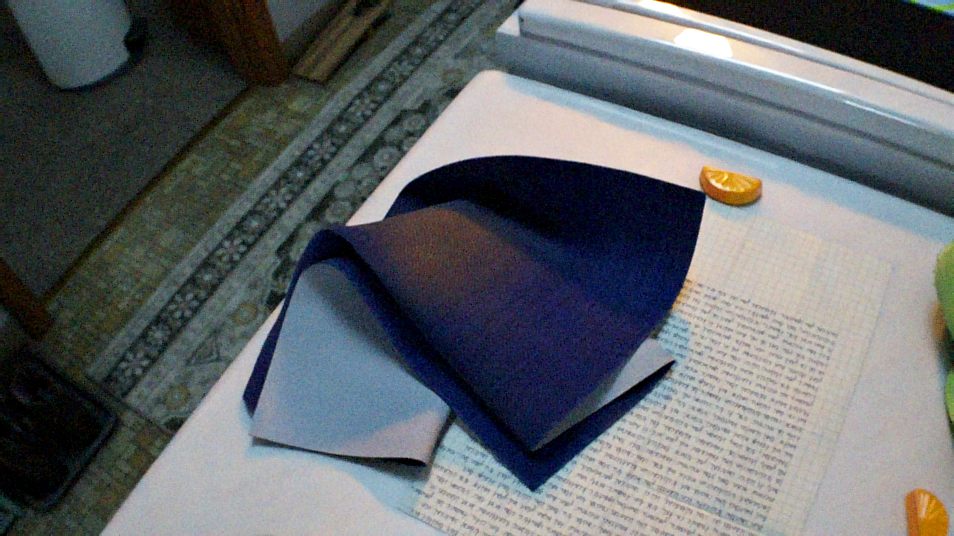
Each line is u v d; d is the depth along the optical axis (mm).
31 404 1216
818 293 401
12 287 1421
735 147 472
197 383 1439
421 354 384
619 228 418
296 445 370
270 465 367
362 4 2153
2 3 2510
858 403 360
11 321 1455
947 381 355
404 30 2055
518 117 502
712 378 377
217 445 375
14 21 2402
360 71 1974
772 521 328
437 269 386
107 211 1751
